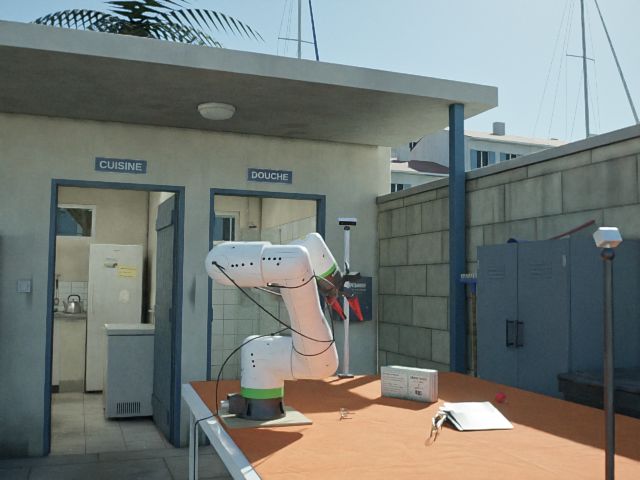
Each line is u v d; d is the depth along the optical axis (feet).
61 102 14.479
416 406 7.430
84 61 11.760
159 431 18.046
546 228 11.934
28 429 15.125
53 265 15.670
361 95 13.822
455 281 14.073
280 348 6.501
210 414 6.906
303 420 6.478
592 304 9.442
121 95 13.932
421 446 5.577
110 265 24.313
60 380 23.768
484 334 11.164
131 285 24.547
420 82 13.816
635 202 9.994
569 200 11.384
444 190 15.359
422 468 4.901
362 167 18.650
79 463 14.673
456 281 14.070
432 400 7.651
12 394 15.048
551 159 11.874
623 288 9.677
